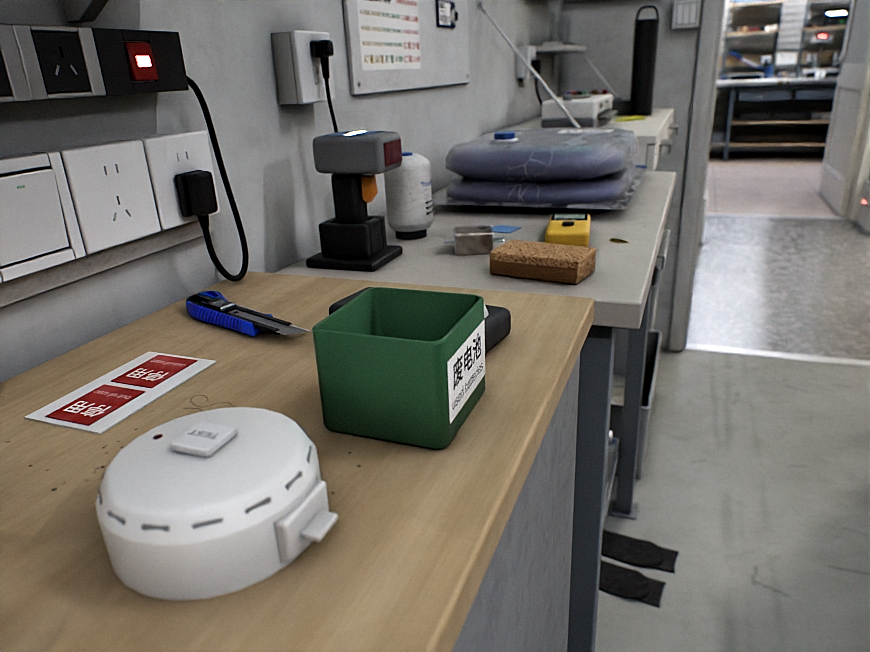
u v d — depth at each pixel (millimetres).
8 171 472
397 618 263
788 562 1503
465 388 396
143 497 276
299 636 257
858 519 1629
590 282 719
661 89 2298
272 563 288
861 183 4400
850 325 2783
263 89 793
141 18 612
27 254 492
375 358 367
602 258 805
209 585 276
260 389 464
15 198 475
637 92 1937
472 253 847
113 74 543
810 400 2199
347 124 991
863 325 2776
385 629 258
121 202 568
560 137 1157
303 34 799
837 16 6856
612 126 1708
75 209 528
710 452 1937
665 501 1732
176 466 291
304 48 804
